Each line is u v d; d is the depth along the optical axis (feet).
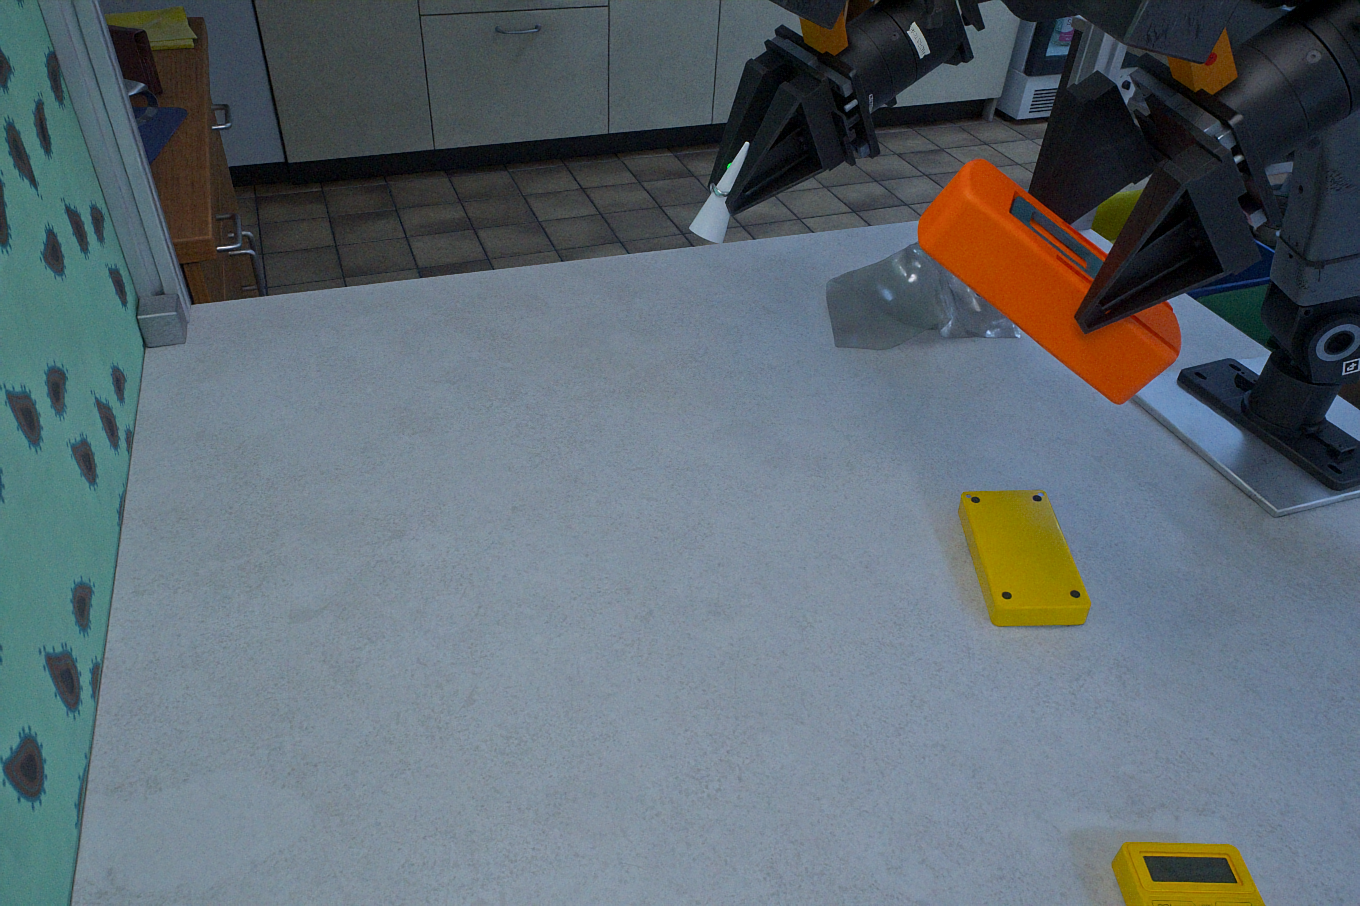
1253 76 1.602
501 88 10.366
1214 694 2.254
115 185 2.944
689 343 3.331
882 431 2.990
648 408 3.024
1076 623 2.369
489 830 1.904
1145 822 1.987
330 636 2.261
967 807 1.994
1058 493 2.797
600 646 2.277
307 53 9.487
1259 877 1.905
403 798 1.949
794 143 2.312
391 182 10.595
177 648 2.213
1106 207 7.366
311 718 2.085
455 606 2.352
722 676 2.226
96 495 2.348
